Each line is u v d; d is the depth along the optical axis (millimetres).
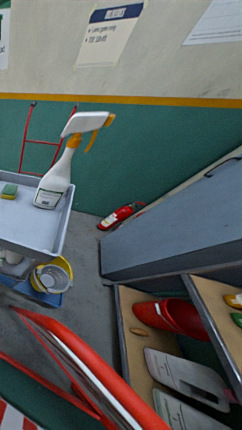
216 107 795
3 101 1164
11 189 488
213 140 899
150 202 1382
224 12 596
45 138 1273
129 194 1398
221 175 630
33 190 544
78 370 286
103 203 1599
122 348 773
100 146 1161
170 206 811
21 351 850
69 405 634
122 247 1049
